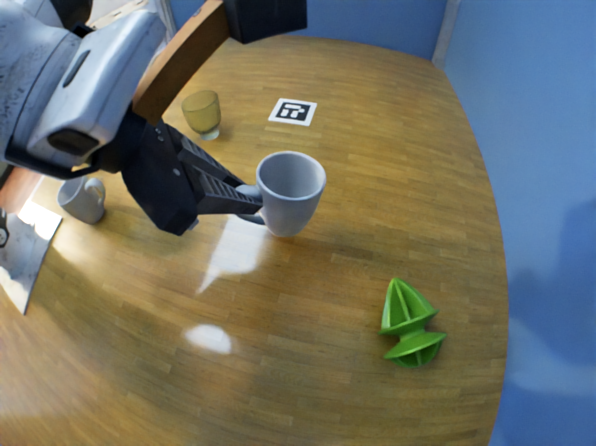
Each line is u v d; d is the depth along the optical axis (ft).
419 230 1.331
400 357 0.836
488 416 0.737
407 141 1.699
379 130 1.755
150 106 0.441
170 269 1.259
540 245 0.869
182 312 1.143
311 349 1.051
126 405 0.864
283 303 1.165
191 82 2.262
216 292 1.197
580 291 0.491
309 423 0.870
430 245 1.281
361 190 1.476
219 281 1.225
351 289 1.186
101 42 0.218
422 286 1.169
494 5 0.981
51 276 1.215
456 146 1.692
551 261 0.754
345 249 1.293
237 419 0.882
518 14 0.727
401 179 1.515
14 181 6.126
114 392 0.892
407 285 0.977
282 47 2.625
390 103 1.953
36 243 1.319
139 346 1.041
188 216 0.478
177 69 0.408
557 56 0.524
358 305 1.145
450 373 0.921
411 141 1.700
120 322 1.099
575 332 0.445
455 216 1.368
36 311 1.069
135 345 1.042
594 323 0.339
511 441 0.486
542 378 0.540
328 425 0.860
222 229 1.372
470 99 1.822
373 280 1.203
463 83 1.941
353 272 1.229
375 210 1.404
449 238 1.296
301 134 1.734
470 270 1.188
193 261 1.281
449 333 1.029
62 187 1.202
